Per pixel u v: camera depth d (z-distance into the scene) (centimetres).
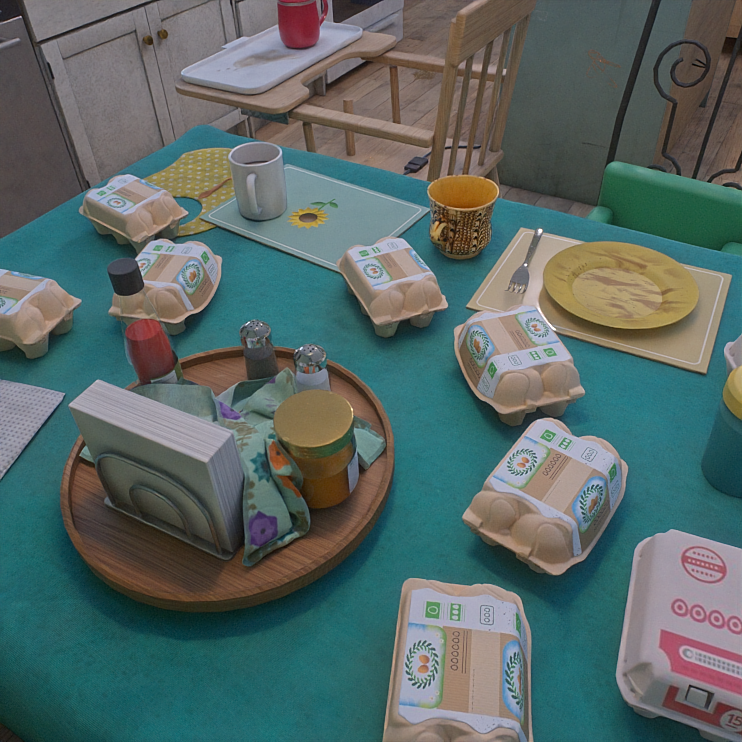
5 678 58.0
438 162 130.9
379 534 67.3
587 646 58.4
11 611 61.6
